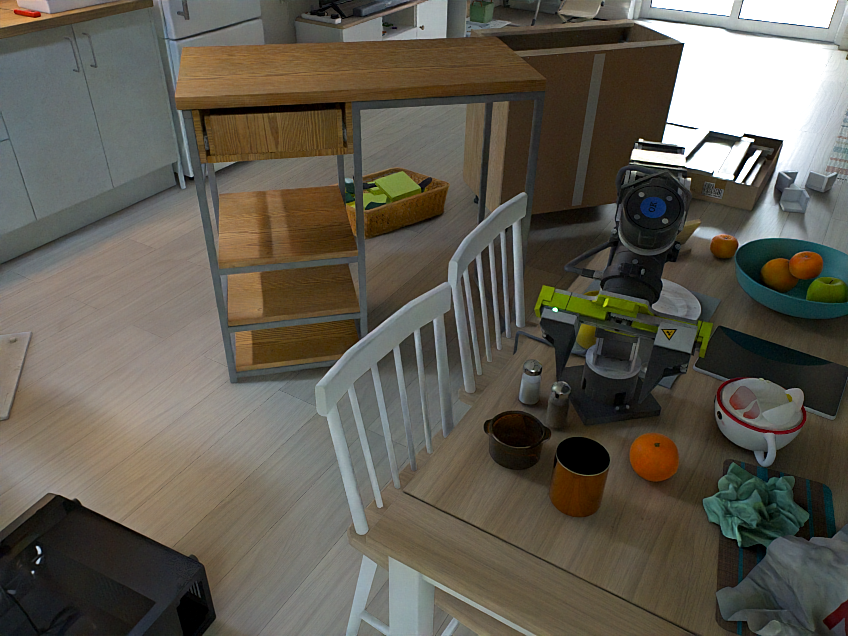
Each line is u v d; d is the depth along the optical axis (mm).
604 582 999
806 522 1091
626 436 1234
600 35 3461
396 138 4386
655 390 1335
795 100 5075
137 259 3150
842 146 4364
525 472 1162
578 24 3363
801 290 1618
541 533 1064
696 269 1697
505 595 979
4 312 2804
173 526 1986
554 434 1234
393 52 2321
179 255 3186
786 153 4279
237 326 2359
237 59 2219
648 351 1426
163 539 1950
